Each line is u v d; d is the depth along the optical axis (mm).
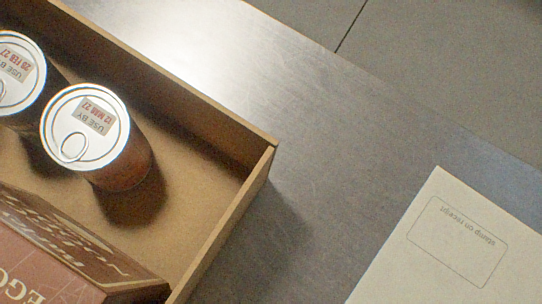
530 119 1465
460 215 522
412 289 512
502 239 519
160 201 519
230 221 403
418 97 1472
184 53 543
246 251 518
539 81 1479
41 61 423
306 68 542
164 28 546
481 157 531
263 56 543
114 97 416
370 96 538
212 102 382
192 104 415
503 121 1464
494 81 1478
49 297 270
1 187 404
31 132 467
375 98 538
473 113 1467
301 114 535
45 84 420
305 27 1496
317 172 528
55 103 419
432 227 520
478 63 1485
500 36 1495
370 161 530
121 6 549
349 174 528
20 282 271
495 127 1462
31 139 493
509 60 1486
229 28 547
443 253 517
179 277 509
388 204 524
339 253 518
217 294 513
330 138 532
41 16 454
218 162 524
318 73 541
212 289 513
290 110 536
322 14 1501
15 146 525
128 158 439
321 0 1506
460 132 534
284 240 519
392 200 525
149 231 515
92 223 516
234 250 518
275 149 389
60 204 518
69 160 412
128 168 458
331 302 512
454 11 1504
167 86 411
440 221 521
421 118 536
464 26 1498
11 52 424
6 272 271
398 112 536
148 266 511
